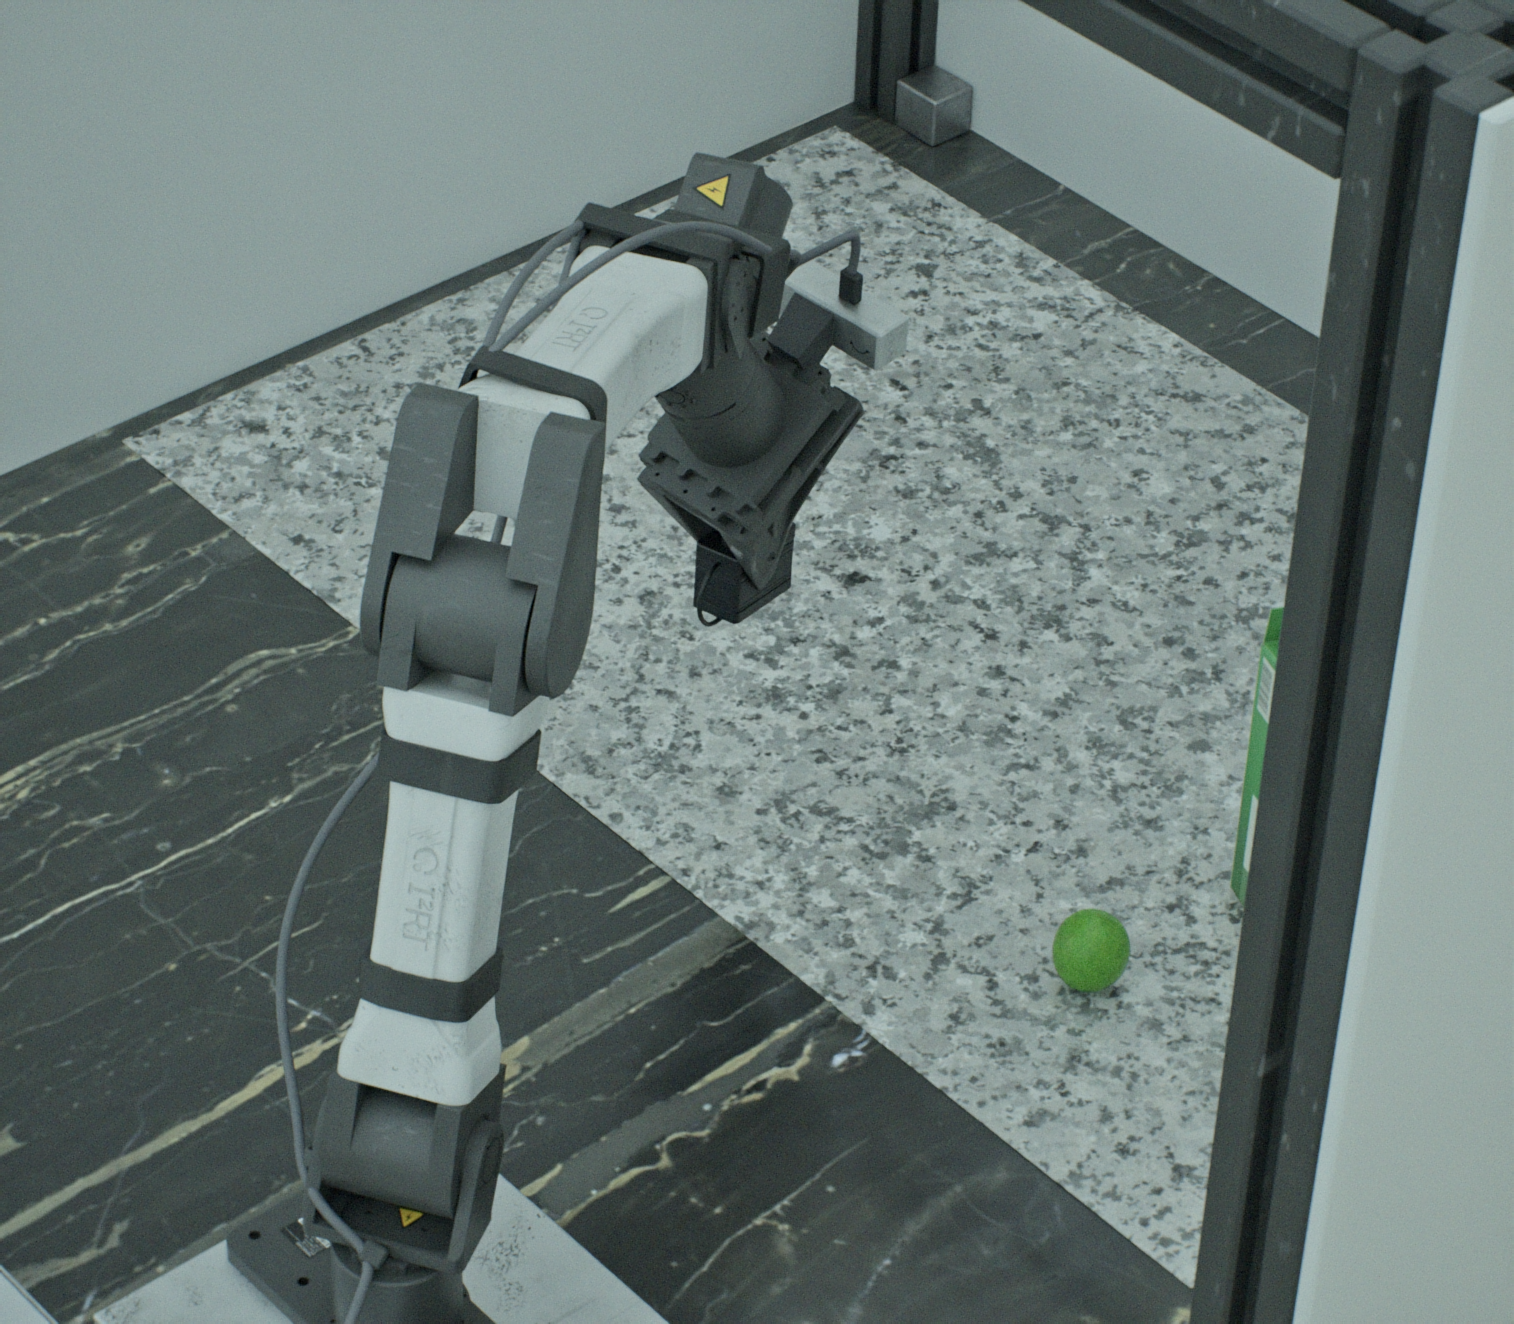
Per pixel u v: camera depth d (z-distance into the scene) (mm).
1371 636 1122
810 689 2477
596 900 2330
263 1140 2179
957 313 2788
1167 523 2614
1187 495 2638
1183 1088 2227
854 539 2592
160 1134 2180
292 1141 2179
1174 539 2602
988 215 2884
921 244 2851
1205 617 2542
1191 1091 2225
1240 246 2804
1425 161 1036
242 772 2406
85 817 2371
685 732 2443
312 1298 2069
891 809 2395
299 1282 2081
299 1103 2031
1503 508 1106
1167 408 2710
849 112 2983
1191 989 2286
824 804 2397
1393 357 1086
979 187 2912
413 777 1926
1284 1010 1229
